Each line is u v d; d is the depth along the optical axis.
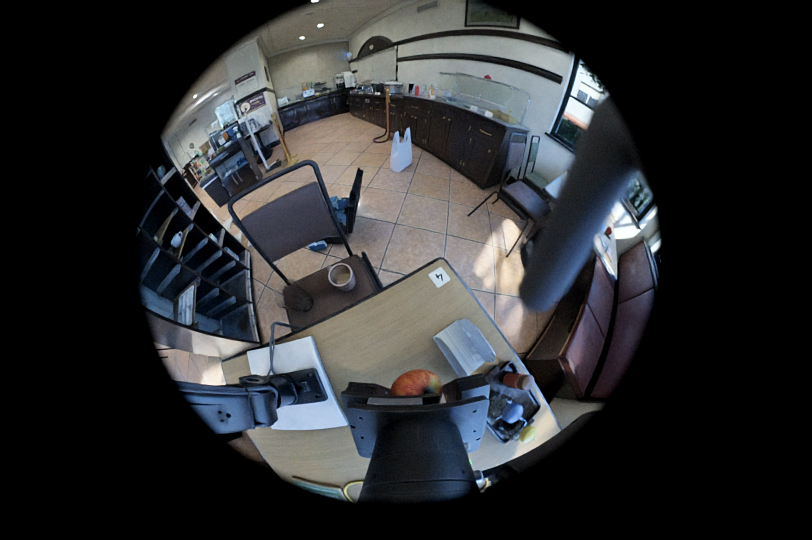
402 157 1.744
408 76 2.082
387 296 0.343
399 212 1.475
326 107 3.867
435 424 0.058
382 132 2.786
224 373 0.177
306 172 1.943
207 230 0.695
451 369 0.255
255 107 1.852
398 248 1.259
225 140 1.176
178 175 0.297
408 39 1.300
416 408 0.072
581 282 0.761
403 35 1.296
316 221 0.525
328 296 0.582
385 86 2.105
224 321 0.732
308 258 1.195
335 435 0.160
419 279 0.366
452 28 0.738
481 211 1.517
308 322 0.517
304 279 0.619
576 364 0.346
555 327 0.689
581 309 0.549
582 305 0.562
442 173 1.881
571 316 0.608
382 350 0.279
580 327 0.460
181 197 0.361
